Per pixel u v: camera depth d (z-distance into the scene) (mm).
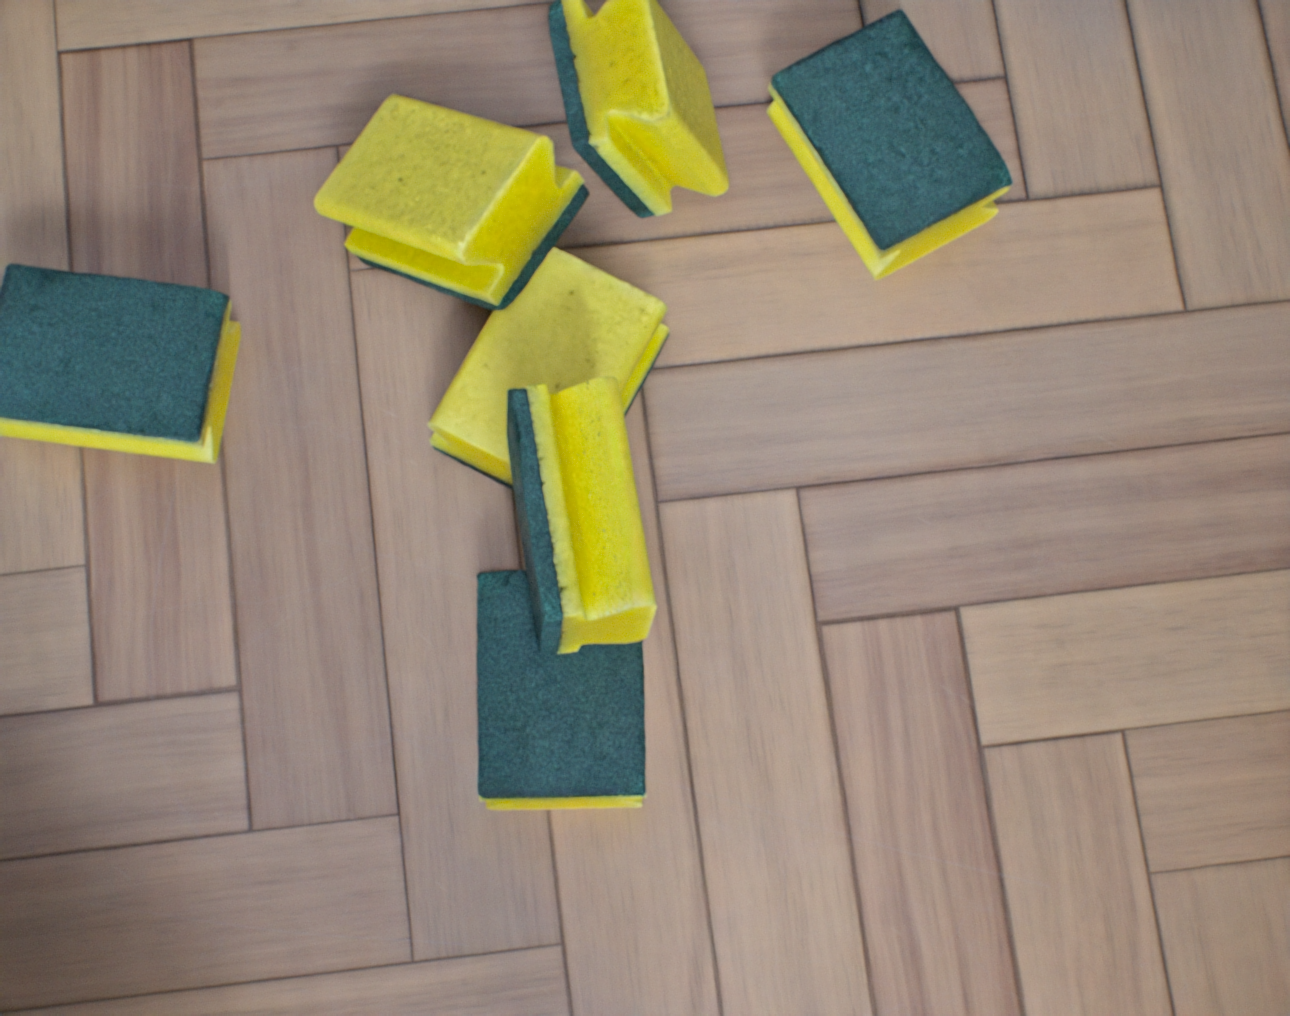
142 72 1038
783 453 994
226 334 974
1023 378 1006
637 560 864
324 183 983
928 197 979
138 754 953
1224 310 1017
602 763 910
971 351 1009
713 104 1039
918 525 987
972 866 947
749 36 1049
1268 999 935
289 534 980
